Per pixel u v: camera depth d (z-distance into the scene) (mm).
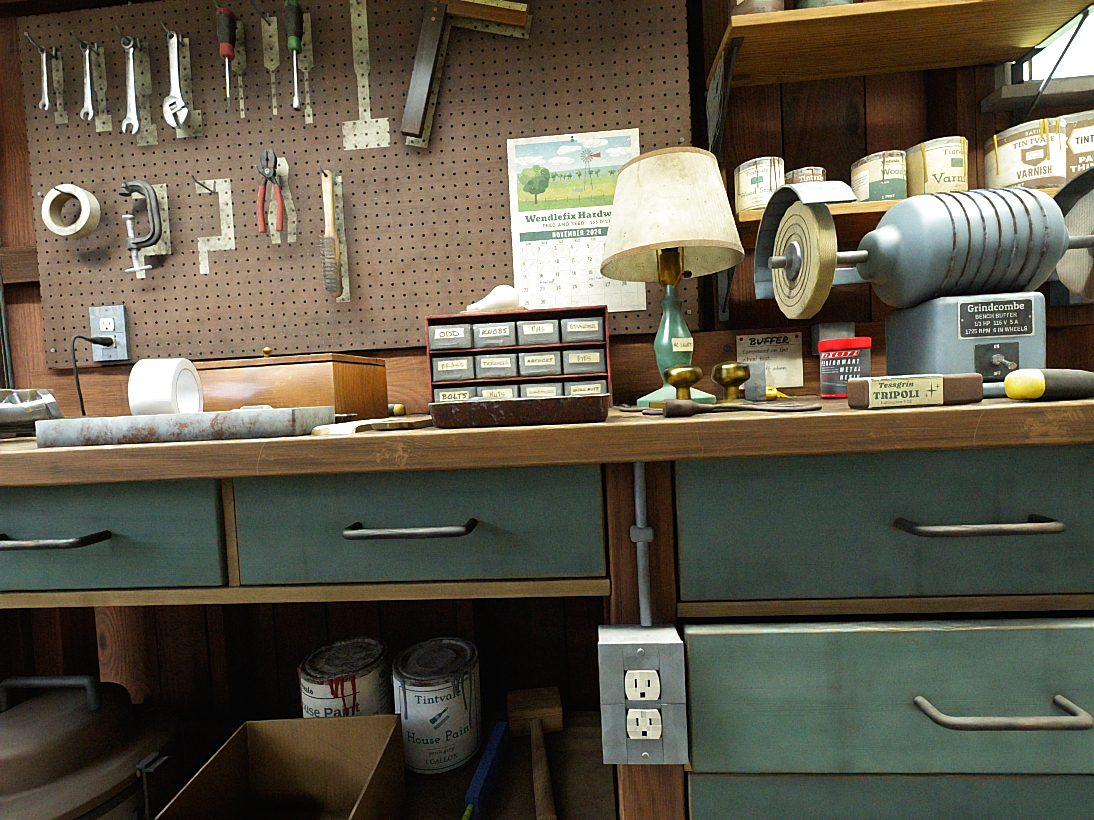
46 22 1149
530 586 552
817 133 1163
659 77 1061
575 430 498
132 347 1165
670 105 1062
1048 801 523
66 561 589
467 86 1089
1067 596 516
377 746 875
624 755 504
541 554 550
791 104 1165
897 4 871
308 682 977
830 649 508
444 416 522
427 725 944
